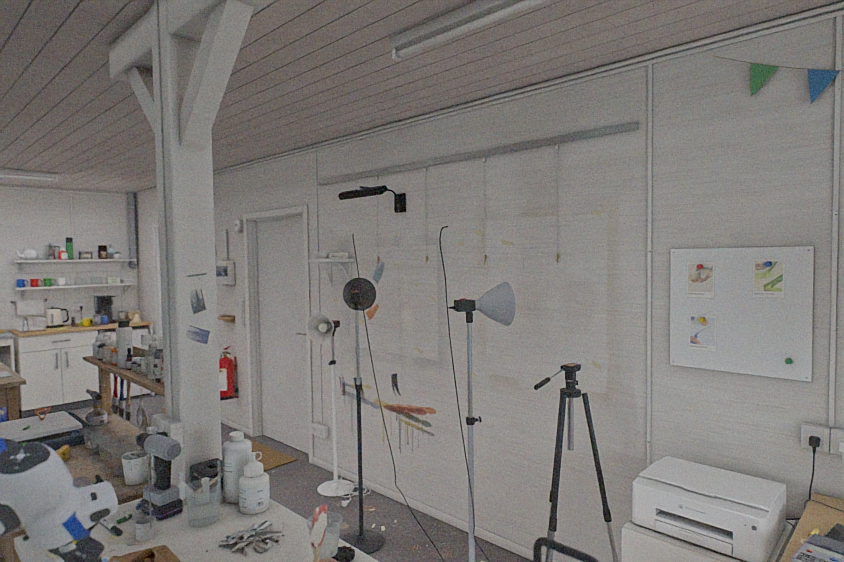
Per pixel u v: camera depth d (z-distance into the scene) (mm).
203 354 1833
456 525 3198
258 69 2430
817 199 1928
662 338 2327
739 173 2096
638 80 2351
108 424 2551
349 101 2948
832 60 1882
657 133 2305
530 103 2733
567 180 2608
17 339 5512
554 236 2670
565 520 2696
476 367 3052
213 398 1861
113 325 6089
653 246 2337
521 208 2797
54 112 3076
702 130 2181
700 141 2188
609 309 2488
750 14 1943
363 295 3028
